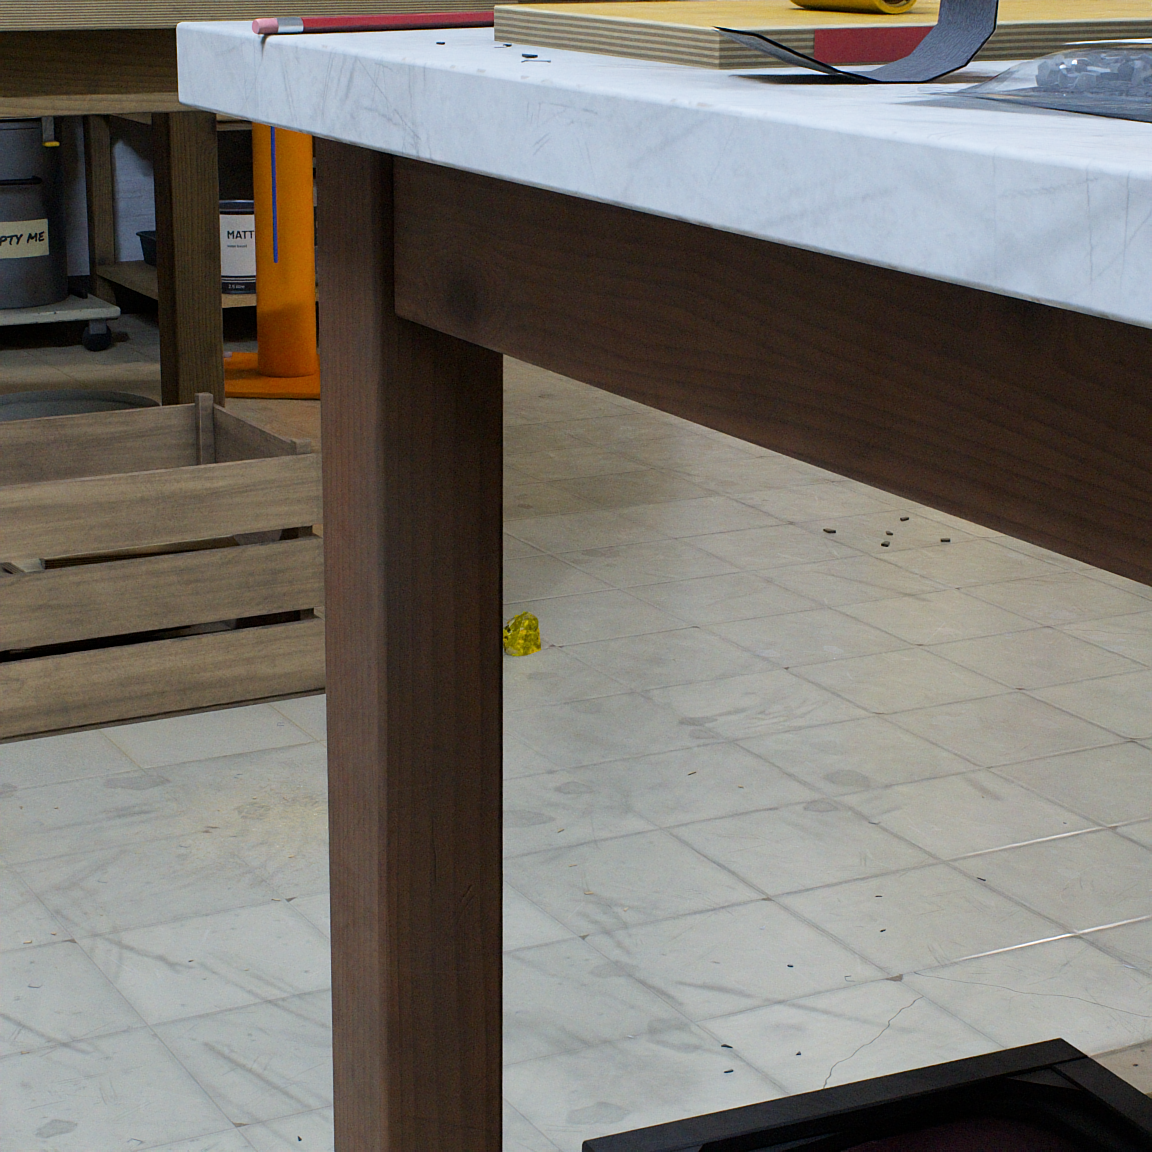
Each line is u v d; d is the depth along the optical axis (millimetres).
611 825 2548
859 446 870
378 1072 1303
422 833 1276
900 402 846
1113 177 648
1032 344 781
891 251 737
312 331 4760
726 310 936
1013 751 2776
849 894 2380
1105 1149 1374
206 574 2839
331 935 1339
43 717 2784
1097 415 758
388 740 1254
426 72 997
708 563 3530
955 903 2361
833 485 3994
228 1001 2142
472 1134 1334
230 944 2257
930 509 3846
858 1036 2088
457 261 1132
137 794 2623
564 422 4441
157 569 2809
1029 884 2408
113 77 2630
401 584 1237
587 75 926
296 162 4653
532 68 958
